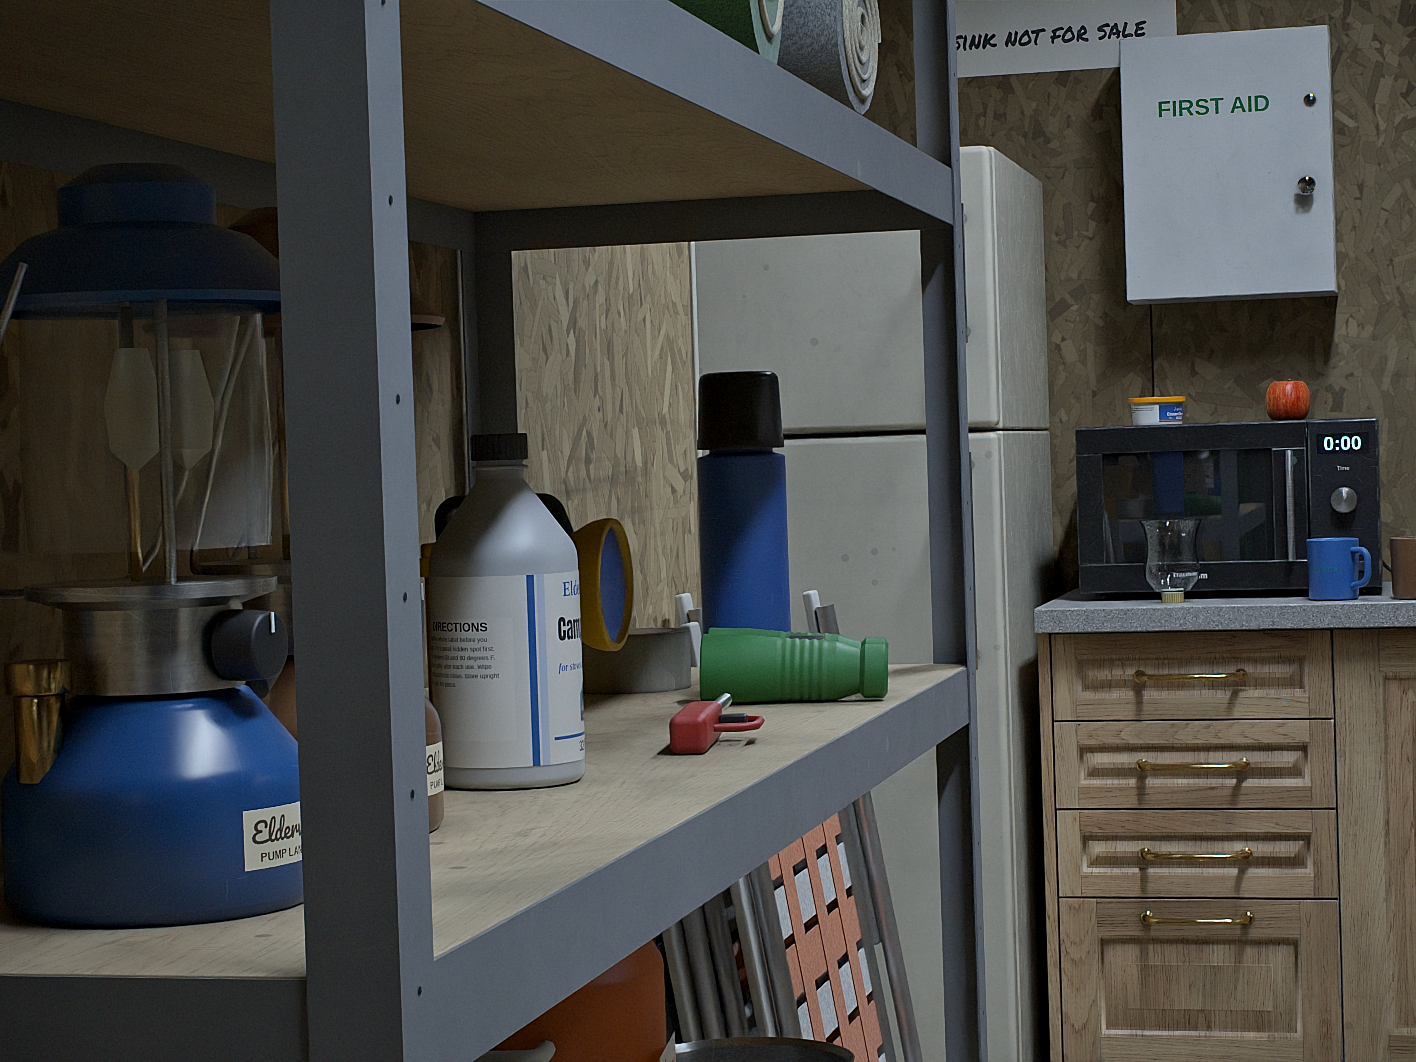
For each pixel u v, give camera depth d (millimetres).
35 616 1777
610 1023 1835
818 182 2433
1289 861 4463
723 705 2011
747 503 2368
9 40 1494
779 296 4472
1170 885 4505
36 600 1229
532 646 1654
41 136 1772
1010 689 4474
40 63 1580
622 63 1409
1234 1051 4490
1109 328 5075
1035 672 4782
